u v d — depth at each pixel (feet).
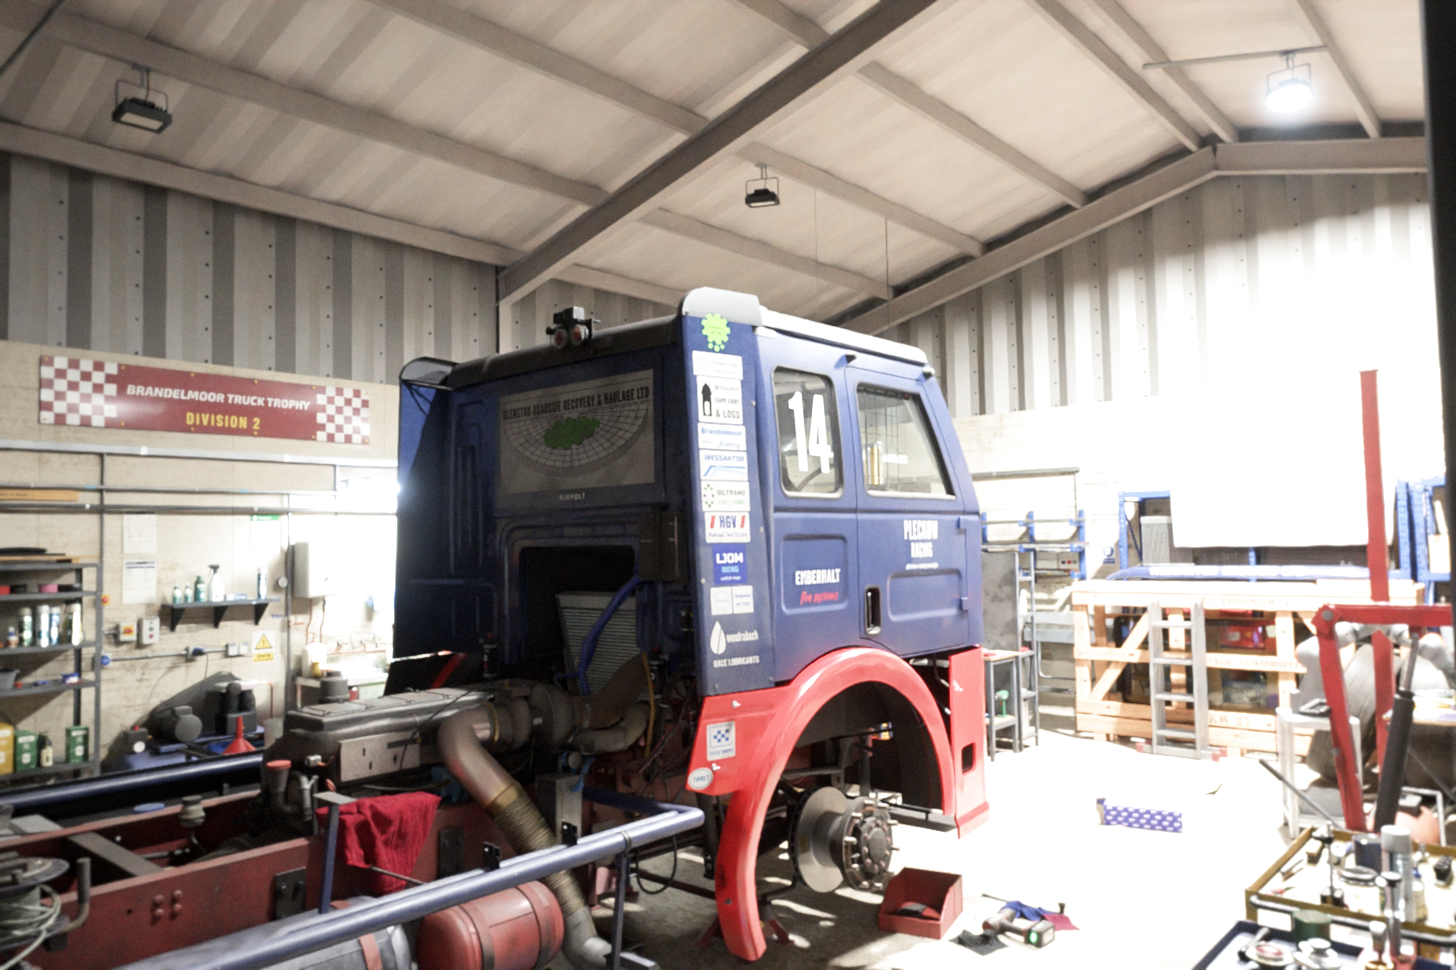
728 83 24.507
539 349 16.079
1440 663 19.073
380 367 27.936
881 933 15.632
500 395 16.672
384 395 27.546
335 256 27.053
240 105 21.785
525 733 12.648
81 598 21.855
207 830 12.544
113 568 22.385
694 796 15.100
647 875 15.663
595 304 33.980
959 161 30.647
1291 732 20.003
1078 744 29.576
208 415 24.016
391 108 22.920
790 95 23.486
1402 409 28.517
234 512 24.402
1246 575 27.583
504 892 10.884
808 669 13.468
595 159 26.771
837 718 15.150
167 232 23.683
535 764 13.889
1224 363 31.812
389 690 16.864
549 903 10.961
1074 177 33.270
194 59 19.969
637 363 14.523
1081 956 14.637
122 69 20.218
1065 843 20.047
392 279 28.220
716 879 12.433
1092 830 20.869
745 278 36.001
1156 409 32.974
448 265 29.466
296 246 26.011
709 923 15.325
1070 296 35.114
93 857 10.640
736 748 12.435
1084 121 29.780
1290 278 30.842
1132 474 33.430
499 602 16.589
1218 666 27.728
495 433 16.737
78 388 22.015
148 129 19.574
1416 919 8.524
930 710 15.298
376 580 27.102
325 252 26.890
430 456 17.617
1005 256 36.254
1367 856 9.649
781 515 13.265
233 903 10.083
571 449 15.440
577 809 12.861
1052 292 35.840
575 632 16.477
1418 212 28.726
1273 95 23.618
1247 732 27.207
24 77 19.862
